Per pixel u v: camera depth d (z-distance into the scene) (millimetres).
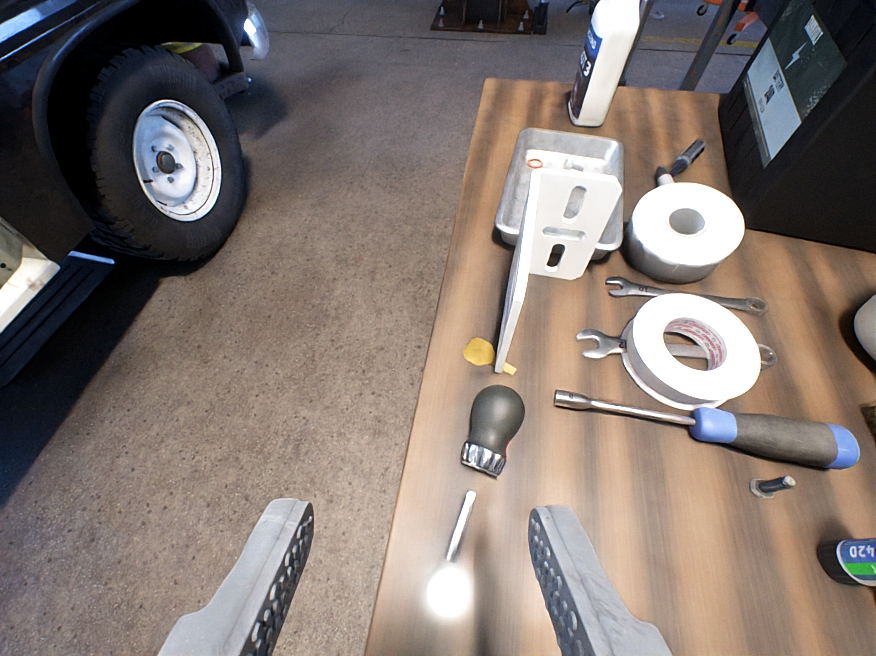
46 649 917
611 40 450
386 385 1280
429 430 309
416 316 1432
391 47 2724
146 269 1598
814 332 350
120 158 1124
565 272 384
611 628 71
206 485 1119
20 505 1099
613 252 410
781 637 232
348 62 2610
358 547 1022
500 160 505
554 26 2859
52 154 886
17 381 1322
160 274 1580
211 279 1558
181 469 1145
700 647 231
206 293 1518
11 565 1016
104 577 997
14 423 1237
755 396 317
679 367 302
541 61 2549
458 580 201
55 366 1351
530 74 2452
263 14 3138
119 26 1501
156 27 1721
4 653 914
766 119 416
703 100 577
